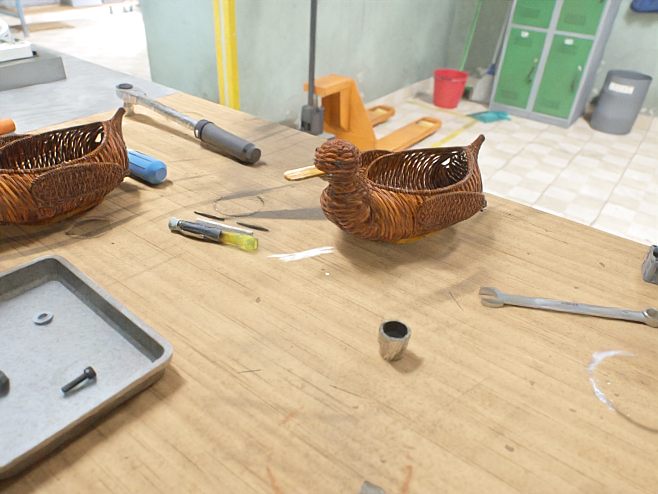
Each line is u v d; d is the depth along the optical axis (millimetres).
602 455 365
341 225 551
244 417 377
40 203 545
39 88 1010
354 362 430
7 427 357
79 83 1051
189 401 387
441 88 3843
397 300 503
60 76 1063
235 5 2326
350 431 372
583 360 446
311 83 2497
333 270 540
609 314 493
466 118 3764
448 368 429
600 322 490
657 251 564
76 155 672
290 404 389
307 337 452
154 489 327
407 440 368
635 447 372
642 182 2950
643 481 349
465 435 374
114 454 346
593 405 404
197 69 2620
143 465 340
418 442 367
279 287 511
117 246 557
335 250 573
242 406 385
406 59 3848
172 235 581
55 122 859
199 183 695
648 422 392
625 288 540
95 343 429
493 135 3486
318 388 404
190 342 439
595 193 2792
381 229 537
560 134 3575
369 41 3343
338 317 477
